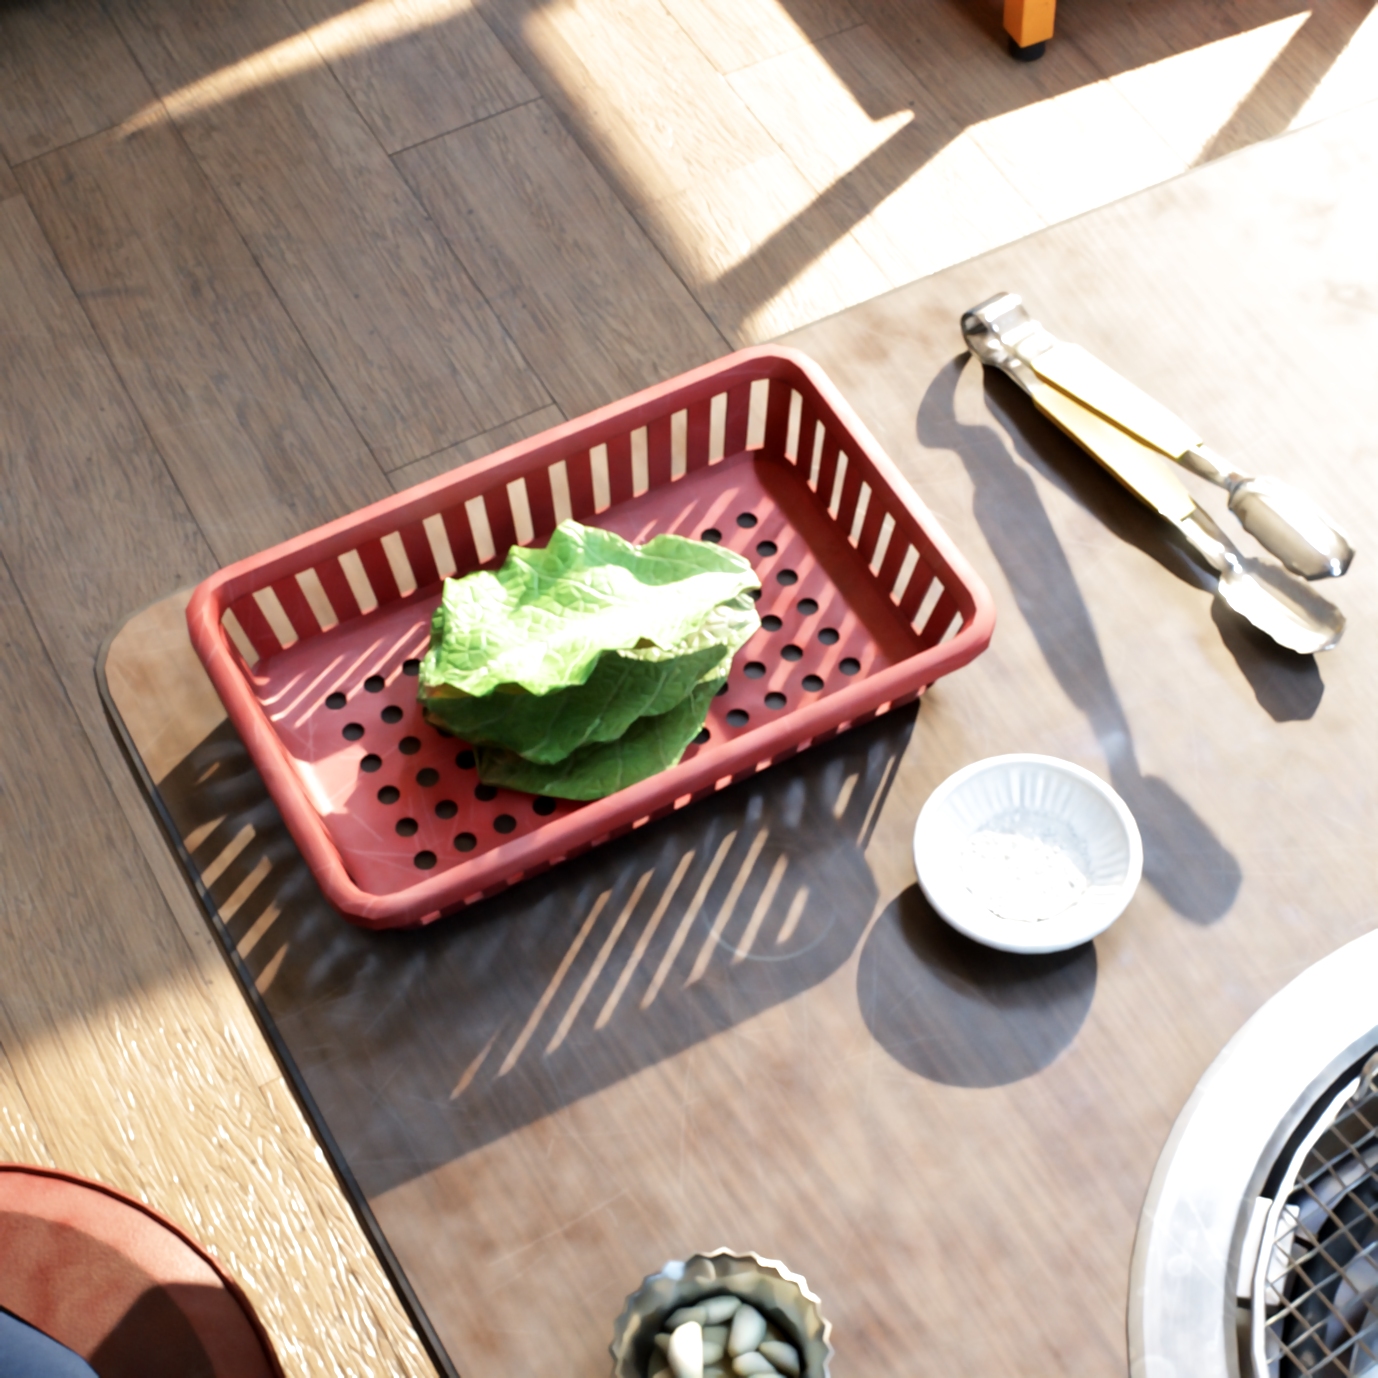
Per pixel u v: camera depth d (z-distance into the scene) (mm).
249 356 2311
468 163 2440
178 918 1994
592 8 2559
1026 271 1352
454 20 2554
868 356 1321
